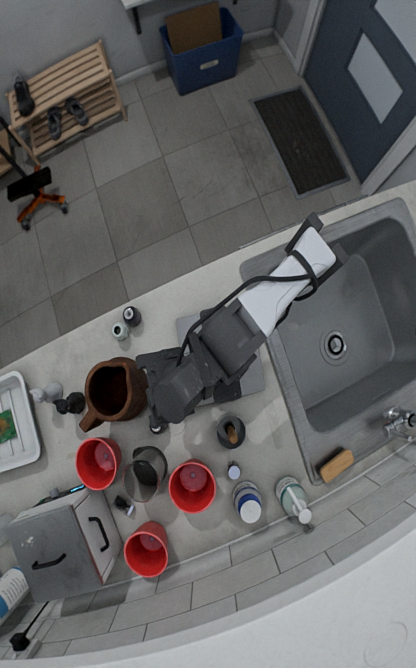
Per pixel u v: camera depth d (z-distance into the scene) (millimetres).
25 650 505
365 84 1319
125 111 1826
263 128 1772
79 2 1192
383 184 1491
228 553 706
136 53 1660
